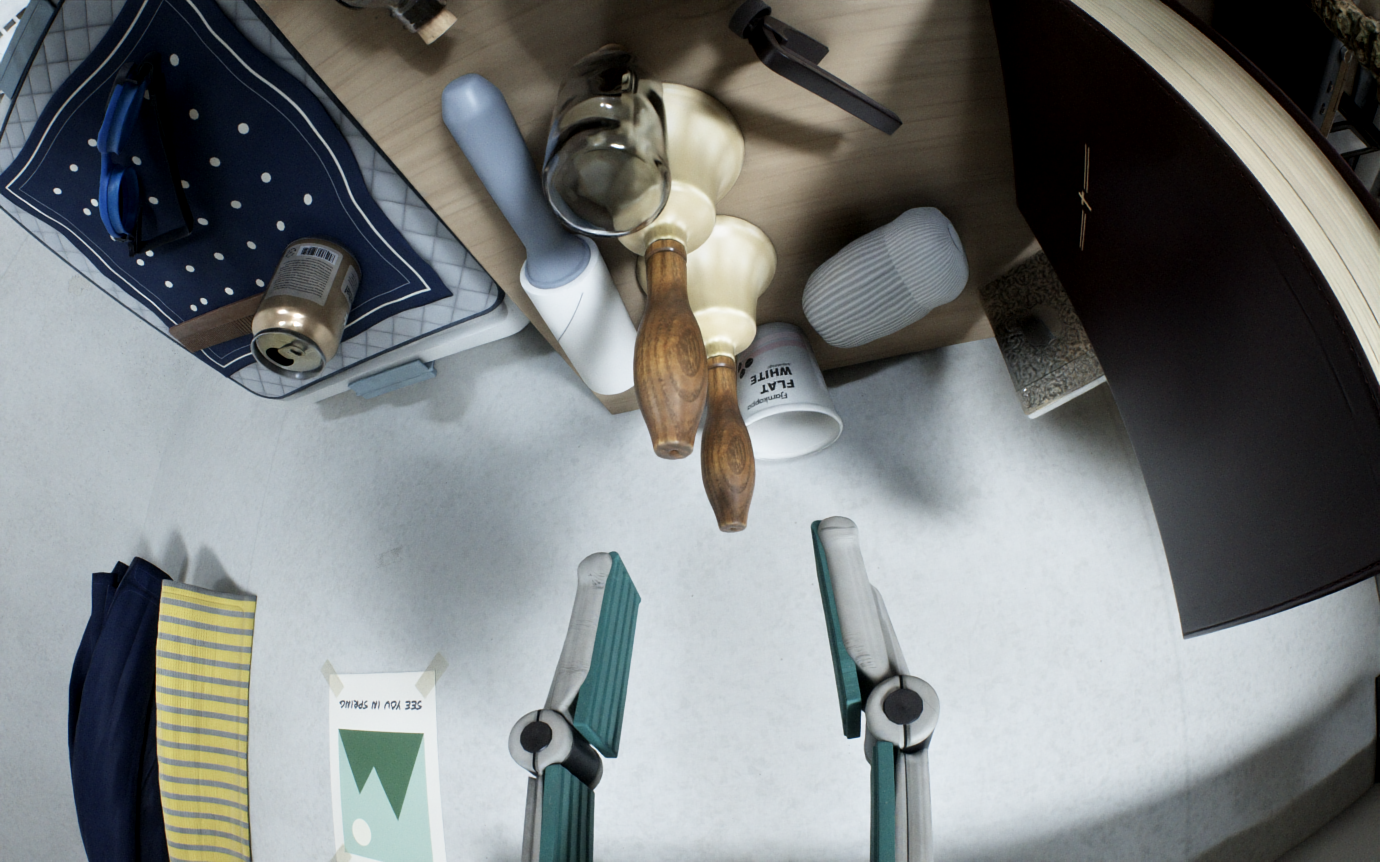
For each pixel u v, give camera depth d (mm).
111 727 425
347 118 263
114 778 401
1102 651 279
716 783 336
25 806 341
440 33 160
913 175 257
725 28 190
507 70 202
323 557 549
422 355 492
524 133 234
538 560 455
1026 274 302
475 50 191
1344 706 154
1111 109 118
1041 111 174
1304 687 186
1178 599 161
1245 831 167
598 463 474
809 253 313
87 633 555
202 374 912
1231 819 179
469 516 499
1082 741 261
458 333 474
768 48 160
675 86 213
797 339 363
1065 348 273
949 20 175
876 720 106
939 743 299
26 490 537
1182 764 219
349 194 311
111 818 372
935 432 386
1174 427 149
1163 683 250
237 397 790
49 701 484
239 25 187
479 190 261
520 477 497
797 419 393
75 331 662
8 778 332
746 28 185
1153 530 294
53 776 430
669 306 194
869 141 240
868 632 125
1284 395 76
